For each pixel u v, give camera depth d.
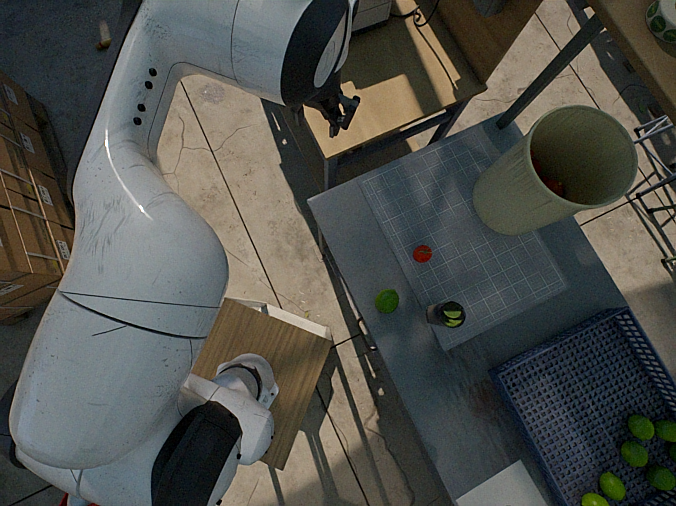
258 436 0.571
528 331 1.000
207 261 0.238
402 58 1.180
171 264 0.219
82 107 2.007
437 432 0.948
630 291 1.847
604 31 2.137
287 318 1.655
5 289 1.365
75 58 2.064
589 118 0.814
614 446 0.942
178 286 0.220
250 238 1.883
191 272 0.227
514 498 0.921
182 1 0.259
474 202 1.056
